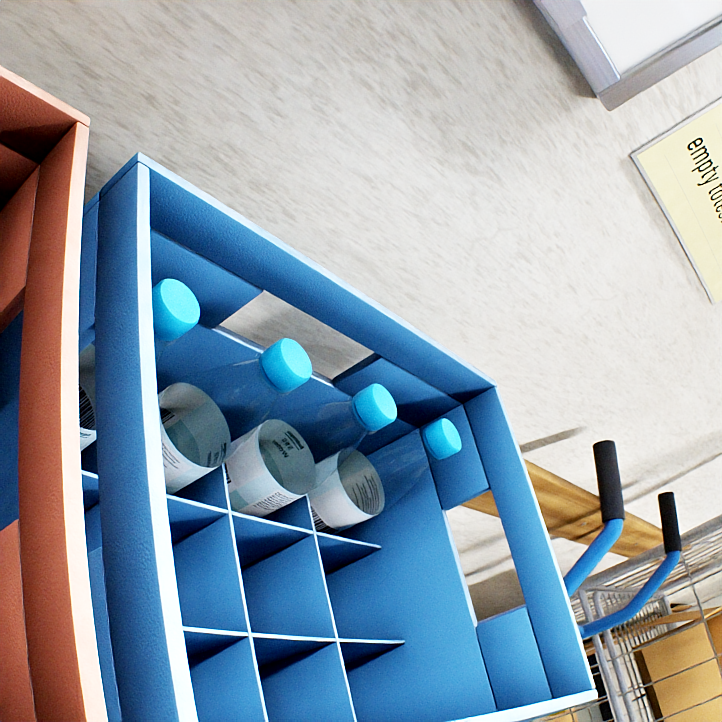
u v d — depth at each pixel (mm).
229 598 484
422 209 522
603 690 3447
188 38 360
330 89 414
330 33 379
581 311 686
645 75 423
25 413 252
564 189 533
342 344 647
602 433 964
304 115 427
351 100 425
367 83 416
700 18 390
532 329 695
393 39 391
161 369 509
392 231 536
